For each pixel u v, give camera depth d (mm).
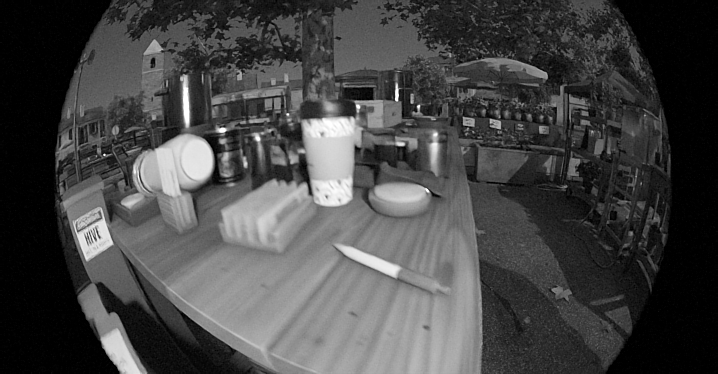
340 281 212
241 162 510
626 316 576
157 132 742
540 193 2702
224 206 380
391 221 325
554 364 631
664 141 527
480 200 2608
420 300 184
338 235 293
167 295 188
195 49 4604
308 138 352
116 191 3175
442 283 202
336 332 155
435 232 291
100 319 120
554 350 712
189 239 269
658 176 625
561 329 818
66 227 1385
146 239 254
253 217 256
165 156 261
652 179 721
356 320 166
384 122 1319
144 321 316
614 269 1054
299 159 562
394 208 330
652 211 965
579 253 1394
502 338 903
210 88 798
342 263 239
